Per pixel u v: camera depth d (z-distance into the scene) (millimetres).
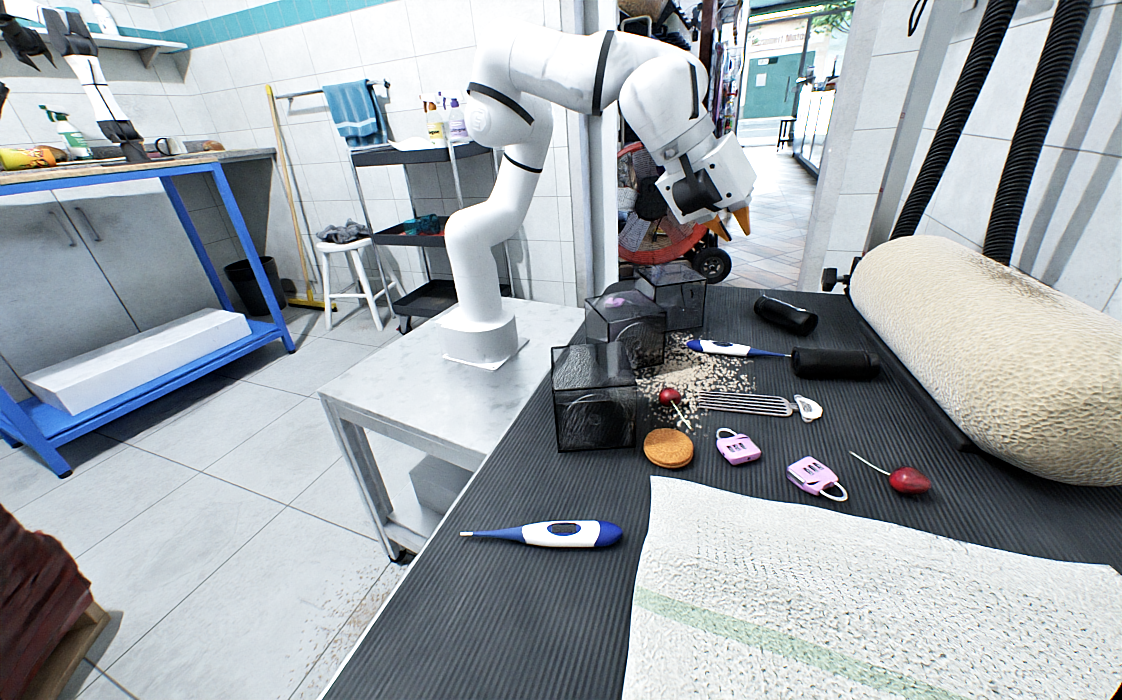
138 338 1656
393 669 253
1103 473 297
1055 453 300
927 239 493
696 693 227
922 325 398
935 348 375
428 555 318
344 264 2468
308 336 2115
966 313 365
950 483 339
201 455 1362
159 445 1428
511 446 418
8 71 1756
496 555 314
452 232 693
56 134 1900
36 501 1245
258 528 1085
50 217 1552
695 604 267
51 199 1550
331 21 1807
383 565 964
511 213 766
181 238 1922
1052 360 295
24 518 1190
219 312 1841
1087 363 284
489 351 770
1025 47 798
